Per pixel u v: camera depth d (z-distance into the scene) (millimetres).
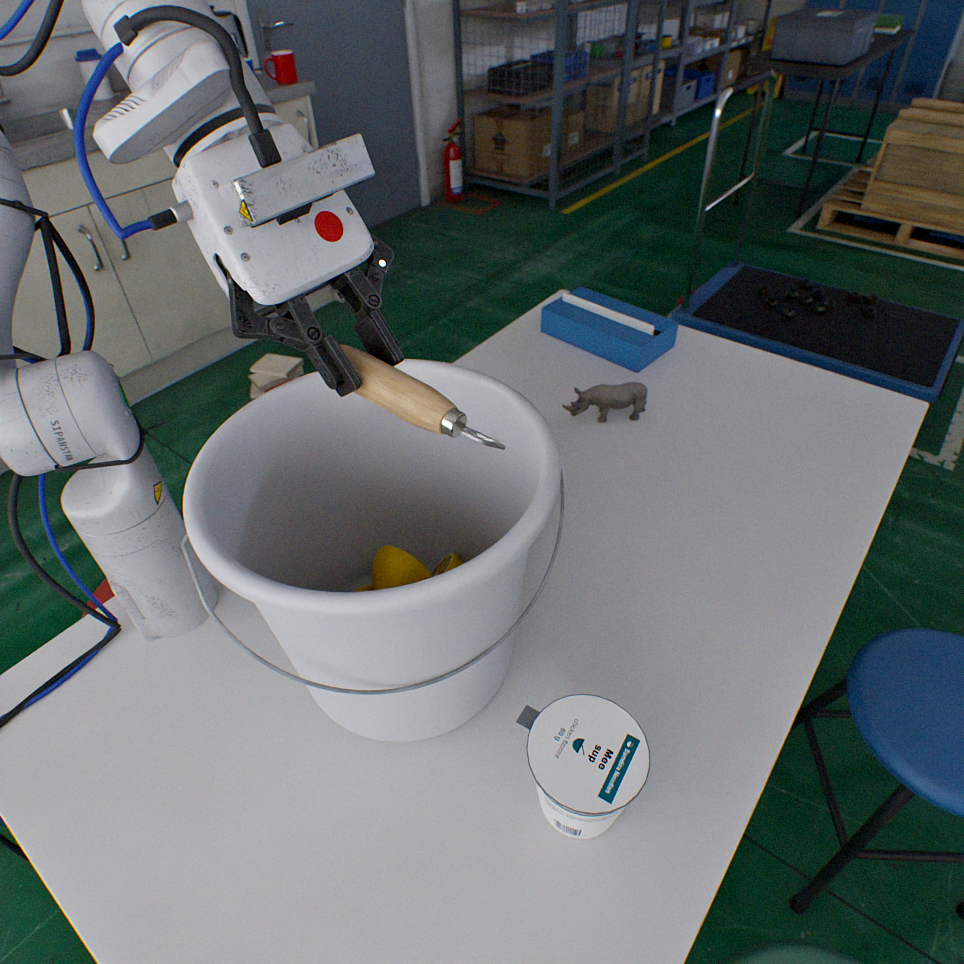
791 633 696
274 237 399
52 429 518
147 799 583
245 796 584
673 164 4331
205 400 2372
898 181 3117
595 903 512
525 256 3250
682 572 764
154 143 366
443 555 756
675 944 489
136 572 640
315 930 503
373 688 520
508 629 572
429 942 496
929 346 2155
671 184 4022
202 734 630
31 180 1782
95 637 719
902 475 1955
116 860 545
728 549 789
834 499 848
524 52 4012
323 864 540
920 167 3030
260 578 420
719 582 751
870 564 1699
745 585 747
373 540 736
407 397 426
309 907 516
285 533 636
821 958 709
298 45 2824
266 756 612
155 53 365
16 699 662
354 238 431
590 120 4628
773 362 1101
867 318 2301
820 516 826
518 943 493
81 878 534
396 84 3336
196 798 583
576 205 3781
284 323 414
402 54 3288
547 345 1164
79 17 2152
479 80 3801
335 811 572
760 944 730
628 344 1068
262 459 586
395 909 513
